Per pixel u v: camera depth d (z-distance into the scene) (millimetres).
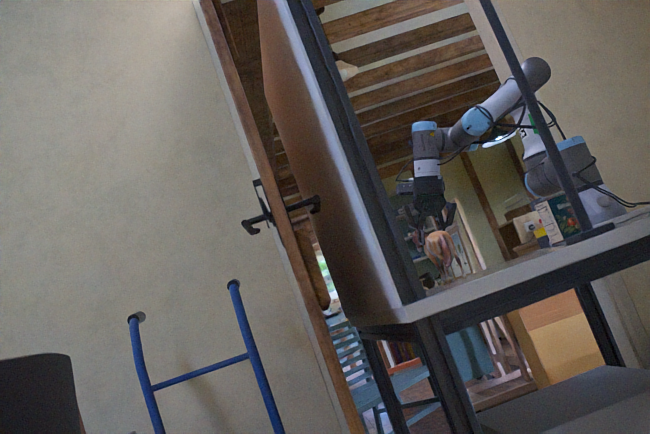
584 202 1440
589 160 1457
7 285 1881
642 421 1196
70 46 2039
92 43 2041
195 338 1853
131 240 1911
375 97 4756
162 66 2026
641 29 2063
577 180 1451
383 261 983
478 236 7120
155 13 2064
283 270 1896
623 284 1892
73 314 1865
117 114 1992
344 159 1016
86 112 1993
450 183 7243
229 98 2005
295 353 1846
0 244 1906
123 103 2000
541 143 1597
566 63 2037
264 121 3865
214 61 2031
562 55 2042
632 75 2030
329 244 1591
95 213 1927
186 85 2013
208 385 1826
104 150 1968
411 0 3432
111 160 1962
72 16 2061
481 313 979
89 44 2041
